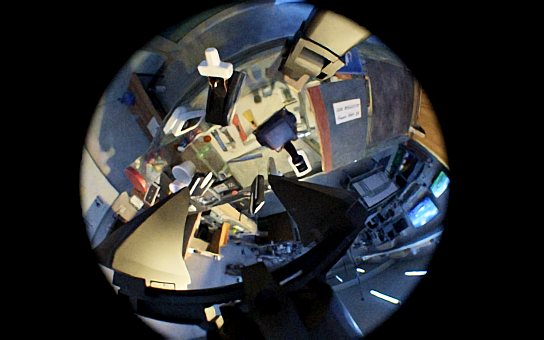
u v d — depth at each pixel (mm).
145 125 425
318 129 224
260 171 1470
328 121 200
